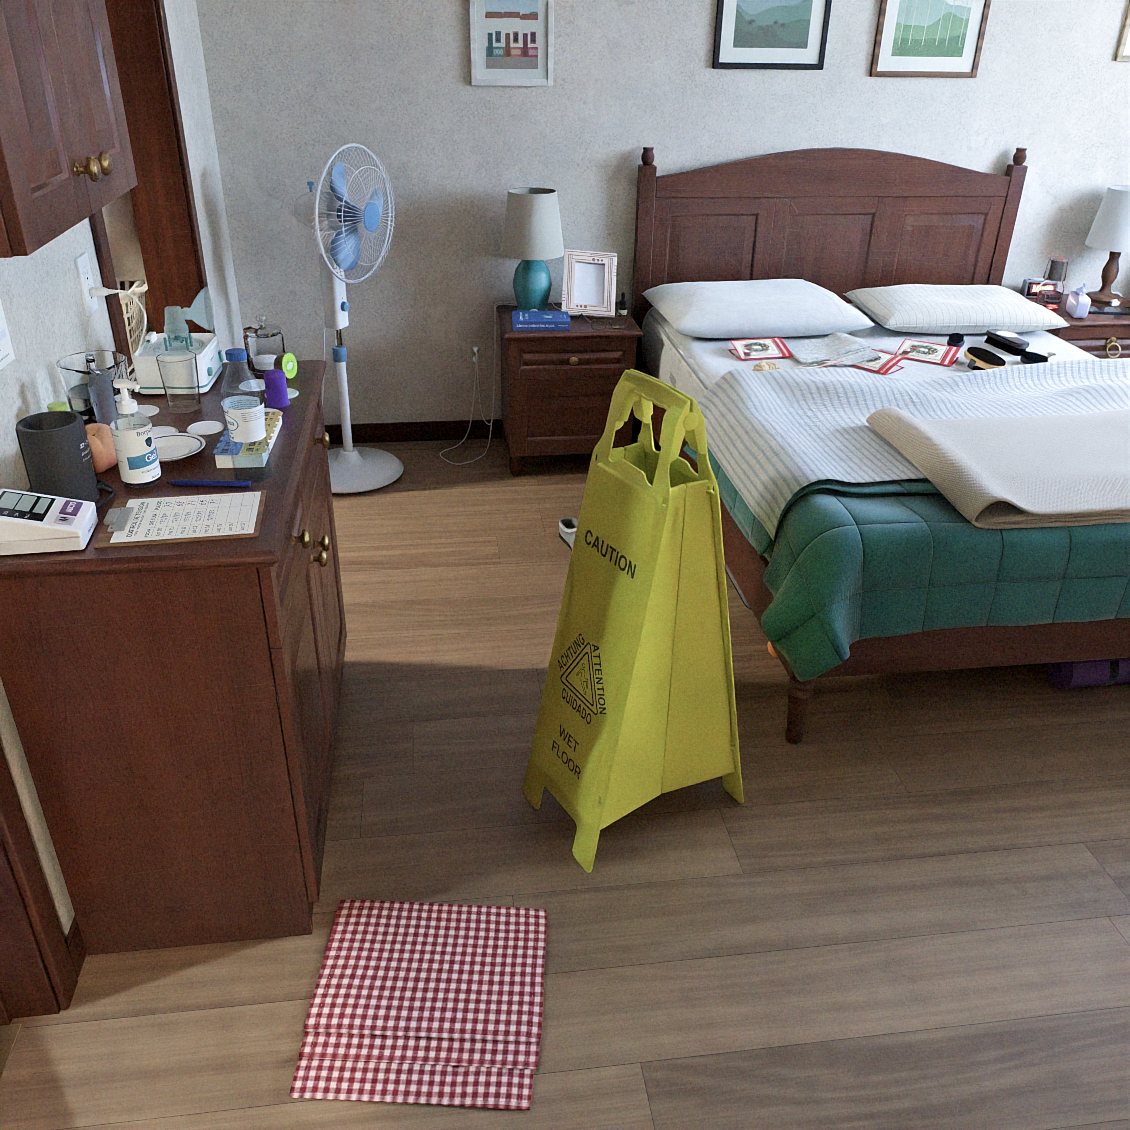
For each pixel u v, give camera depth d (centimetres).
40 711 155.9
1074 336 371.3
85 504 151.4
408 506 347.2
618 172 361.2
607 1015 173.1
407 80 337.7
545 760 210.2
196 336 214.4
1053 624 228.8
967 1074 164.6
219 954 182.7
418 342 381.2
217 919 182.0
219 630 153.2
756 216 370.5
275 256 359.3
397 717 244.4
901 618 220.3
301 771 170.4
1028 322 346.5
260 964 181.0
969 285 374.7
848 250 380.8
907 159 366.8
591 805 196.8
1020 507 214.0
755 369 301.5
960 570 216.4
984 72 361.5
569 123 351.1
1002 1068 165.6
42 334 179.0
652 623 183.7
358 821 213.1
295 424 191.3
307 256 360.7
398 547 320.9
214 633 153.4
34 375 174.4
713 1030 170.9
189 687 157.4
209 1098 158.7
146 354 203.7
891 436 250.5
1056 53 361.7
